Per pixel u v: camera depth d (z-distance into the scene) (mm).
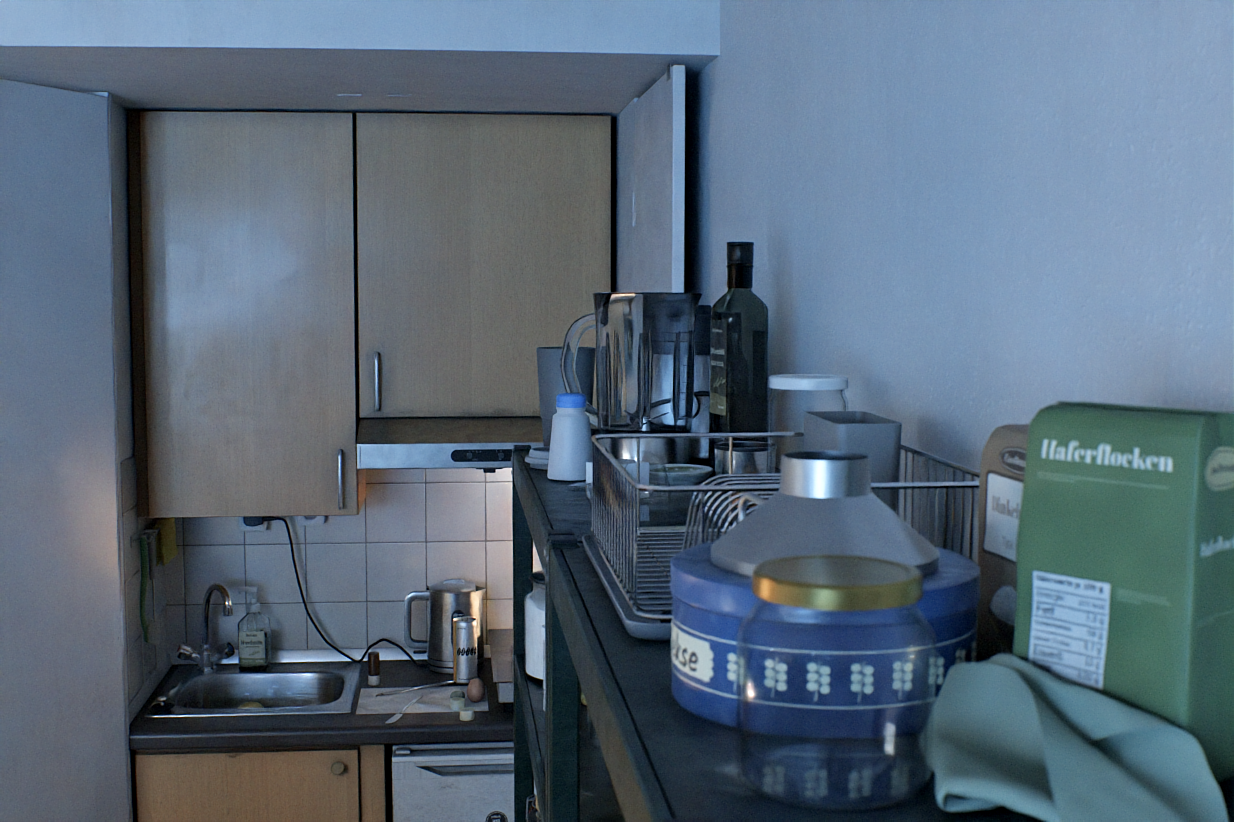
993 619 977
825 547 847
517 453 2192
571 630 1167
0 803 2744
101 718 3019
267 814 3190
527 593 2230
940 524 1394
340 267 3333
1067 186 1098
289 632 3728
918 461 1459
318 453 3365
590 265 3396
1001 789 686
